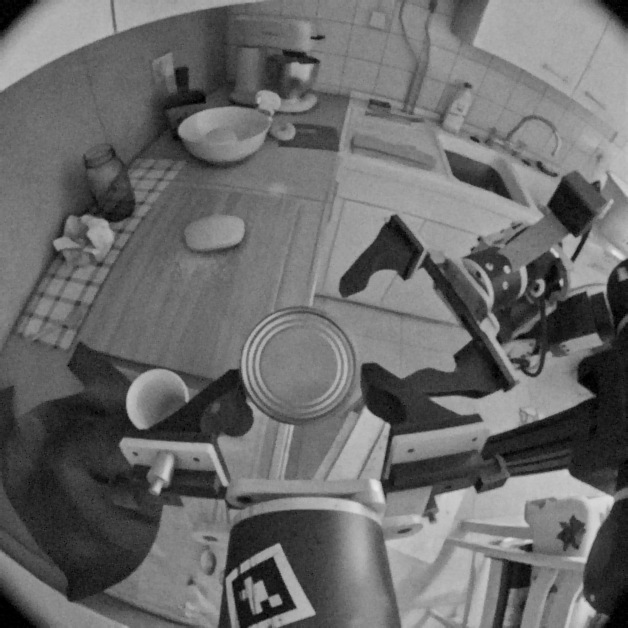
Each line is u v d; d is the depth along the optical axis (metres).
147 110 0.686
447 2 0.683
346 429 1.124
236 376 0.168
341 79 1.071
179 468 0.107
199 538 0.088
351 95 1.120
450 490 0.108
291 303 0.536
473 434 0.106
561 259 0.236
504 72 0.864
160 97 0.719
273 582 0.057
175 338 0.452
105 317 0.449
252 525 0.076
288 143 0.826
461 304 0.224
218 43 0.896
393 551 0.994
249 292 0.515
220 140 0.682
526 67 0.611
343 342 0.179
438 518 0.691
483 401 1.400
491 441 0.438
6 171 0.317
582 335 0.296
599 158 0.987
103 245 0.529
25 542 0.238
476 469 0.106
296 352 0.175
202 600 0.273
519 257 0.215
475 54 0.841
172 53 0.665
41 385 0.381
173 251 0.540
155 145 0.768
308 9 0.808
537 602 0.405
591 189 0.167
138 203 0.622
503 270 0.214
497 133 1.042
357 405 1.091
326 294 1.577
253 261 0.551
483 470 0.106
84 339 0.422
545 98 0.889
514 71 0.844
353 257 1.235
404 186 0.904
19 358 0.392
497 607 0.550
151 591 0.263
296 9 0.811
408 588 0.904
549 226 0.209
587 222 0.175
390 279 1.316
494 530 0.851
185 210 0.602
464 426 0.109
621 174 1.011
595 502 0.476
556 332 0.336
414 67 0.964
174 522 0.326
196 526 0.088
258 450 0.401
